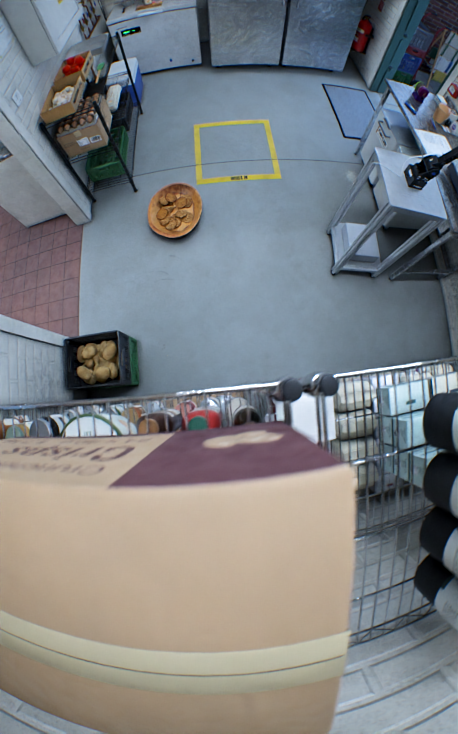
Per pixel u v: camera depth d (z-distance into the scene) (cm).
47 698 11.2
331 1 130.8
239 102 225.2
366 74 223.6
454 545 25.5
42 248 212.2
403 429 59.8
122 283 209.4
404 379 92.6
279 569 12.9
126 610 12.6
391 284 210.8
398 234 214.6
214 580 12.8
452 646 23.7
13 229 214.2
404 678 22.3
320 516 13.2
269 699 11.9
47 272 210.3
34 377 135.9
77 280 209.7
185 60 219.3
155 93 226.9
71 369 174.2
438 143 126.5
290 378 32.9
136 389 203.4
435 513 32.7
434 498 31.4
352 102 227.2
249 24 166.5
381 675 24.9
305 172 218.2
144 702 11.7
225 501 13.2
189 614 12.6
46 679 11.5
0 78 71.5
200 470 16.3
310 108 225.6
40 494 13.1
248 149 219.8
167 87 227.6
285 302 208.8
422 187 113.1
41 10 59.2
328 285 210.1
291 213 214.7
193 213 211.0
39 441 29.7
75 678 11.7
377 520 79.6
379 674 25.3
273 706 11.8
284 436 23.7
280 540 13.1
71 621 12.4
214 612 12.7
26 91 97.1
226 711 11.7
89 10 129.6
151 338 206.3
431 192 115.7
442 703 14.0
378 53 184.6
